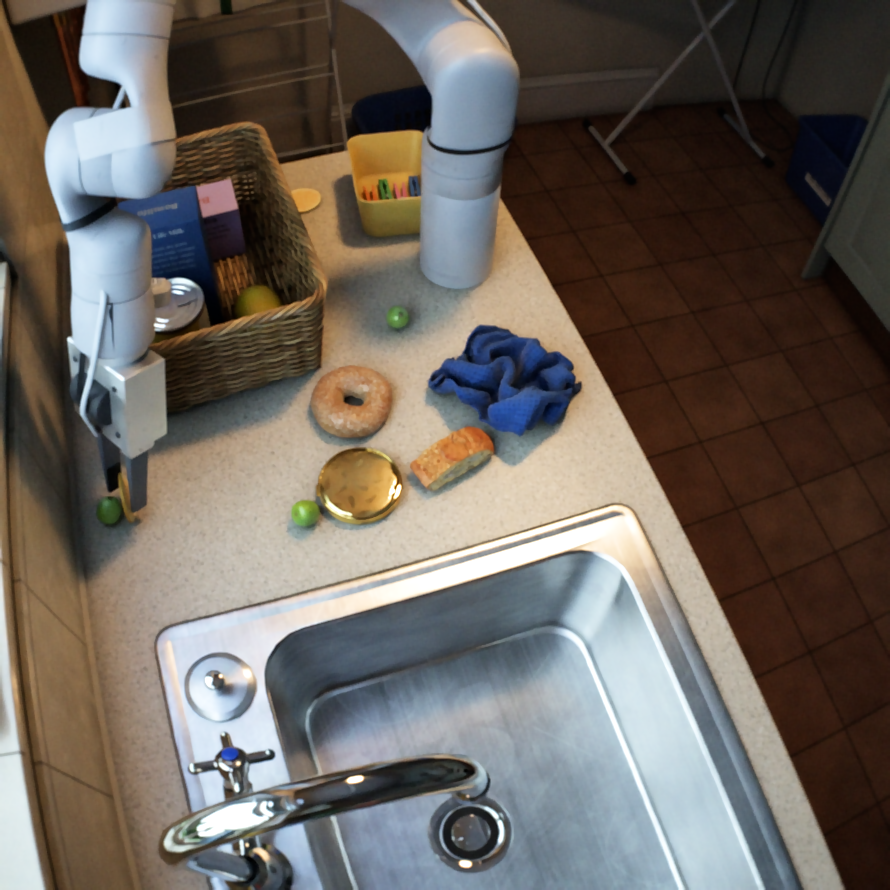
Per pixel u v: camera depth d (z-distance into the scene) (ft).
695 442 6.441
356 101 8.045
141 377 2.180
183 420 2.850
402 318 3.037
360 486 2.665
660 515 2.675
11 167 2.598
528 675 2.915
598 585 2.709
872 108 7.963
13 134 2.677
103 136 1.746
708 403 6.671
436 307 3.179
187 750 2.175
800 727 5.075
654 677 2.466
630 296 7.348
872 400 6.752
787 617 5.565
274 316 2.590
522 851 2.536
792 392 6.770
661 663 2.403
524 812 2.618
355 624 2.495
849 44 7.924
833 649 5.407
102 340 2.074
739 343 7.071
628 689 2.676
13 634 1.796
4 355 2.207
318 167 3.682
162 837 1.177
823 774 4.864
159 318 2.631
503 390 2.782
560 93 8.649
